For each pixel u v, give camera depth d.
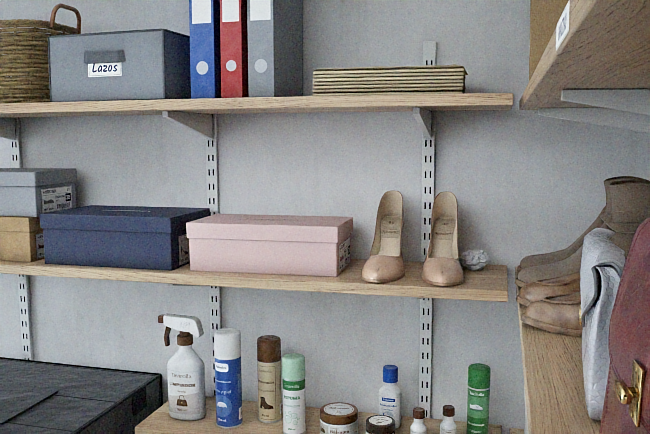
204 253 1.311
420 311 1.427
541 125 1.336
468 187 1.386
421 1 1.367
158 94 1.272
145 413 1.506
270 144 1.481
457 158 1.385
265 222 1.309
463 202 1.391
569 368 0.755
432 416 1.458
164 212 1.398
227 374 1.383
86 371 1.591
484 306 1.404
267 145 1.483
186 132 1.527
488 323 1.406
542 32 0.973
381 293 1.196
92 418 1.323
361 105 1.168
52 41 1.325
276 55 1.234
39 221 1.431
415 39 1.379
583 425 0.604
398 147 1.412
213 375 1.565
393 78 1.174
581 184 1.330
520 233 1.370
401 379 1.466
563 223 1.347
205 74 1.256
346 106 1.175
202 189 1.533
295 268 1.274
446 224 1.334
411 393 1.464
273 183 1.489
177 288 1.576
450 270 1.190
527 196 1.358
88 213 1.385
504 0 1.327
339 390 1.505
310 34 1.431
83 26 1.562
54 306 1.668
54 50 1.326
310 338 1.508
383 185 1.429
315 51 1.433
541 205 1.354
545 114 1.190
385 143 1.418
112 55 1.282
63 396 1.438
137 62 1.277
